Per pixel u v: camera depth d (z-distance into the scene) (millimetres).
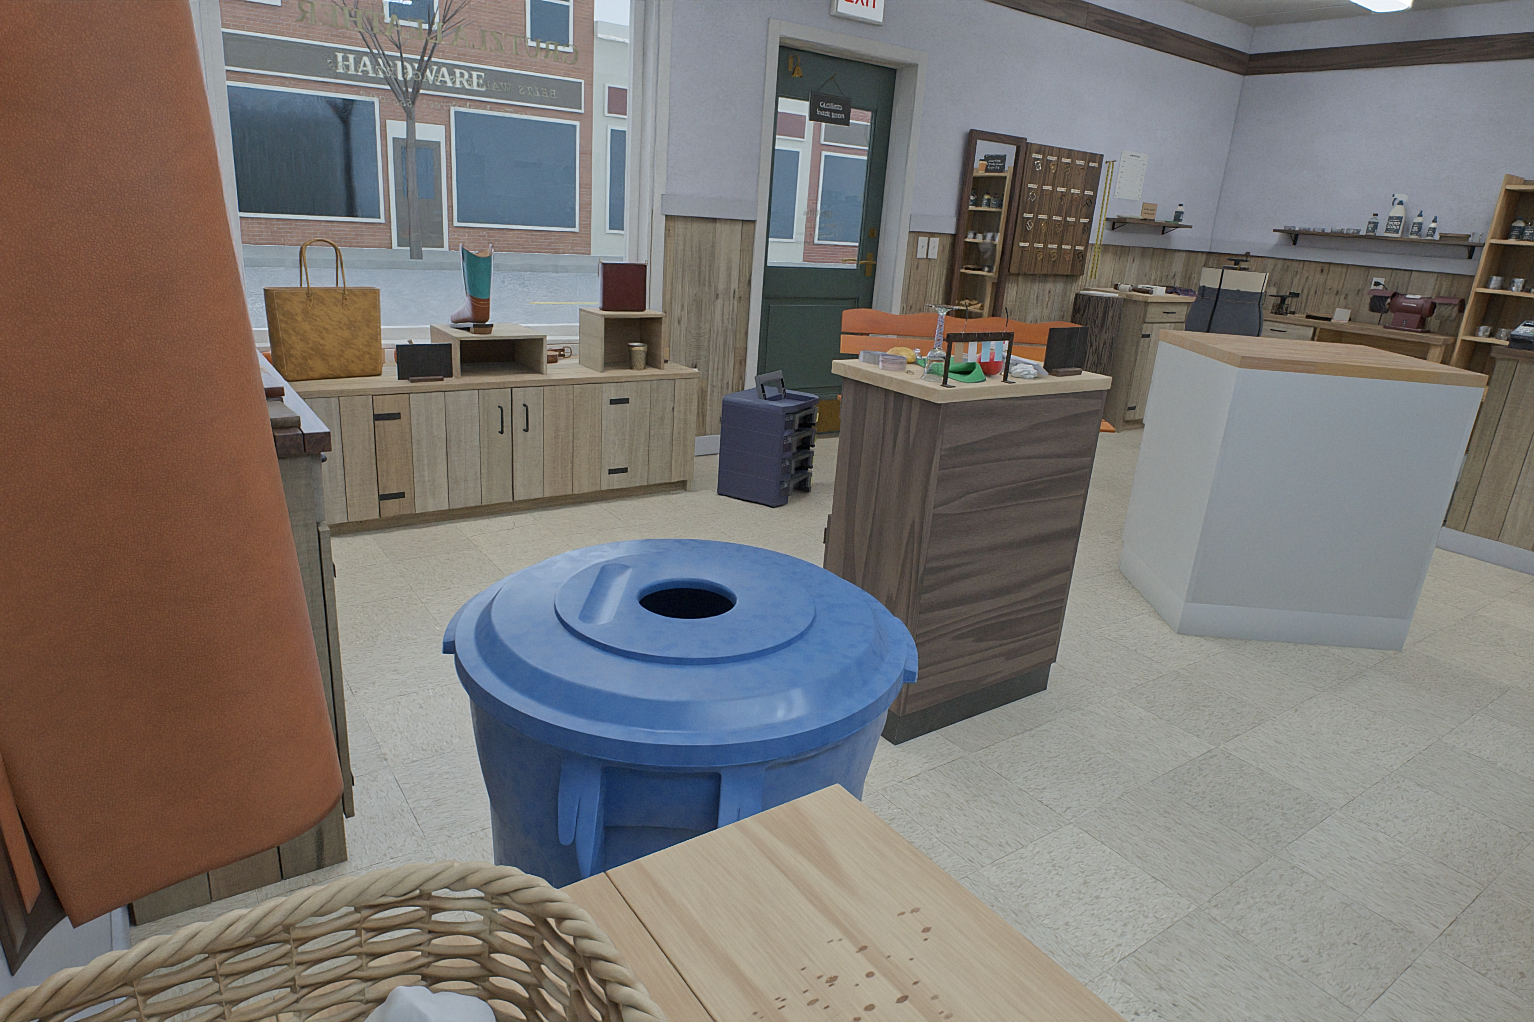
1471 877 1919
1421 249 5749
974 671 2346
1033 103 5382
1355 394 2754
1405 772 2300
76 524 649
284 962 315
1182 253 6702
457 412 3407
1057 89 5462
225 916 302
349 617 2713
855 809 503
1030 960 406
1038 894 1788
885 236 5158
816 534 3711
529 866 1094
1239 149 6595
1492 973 1659
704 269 4445
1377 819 2099
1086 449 2341
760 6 4201
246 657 739
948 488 2075
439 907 334
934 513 2073
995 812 2031
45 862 687
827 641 1125
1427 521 2871
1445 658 2981
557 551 3335
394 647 2558
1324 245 6214
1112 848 1938
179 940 292
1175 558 3074
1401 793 2208
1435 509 2858
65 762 681
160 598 693
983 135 5161
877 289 5250
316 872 1704
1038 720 2427
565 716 970
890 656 1156
